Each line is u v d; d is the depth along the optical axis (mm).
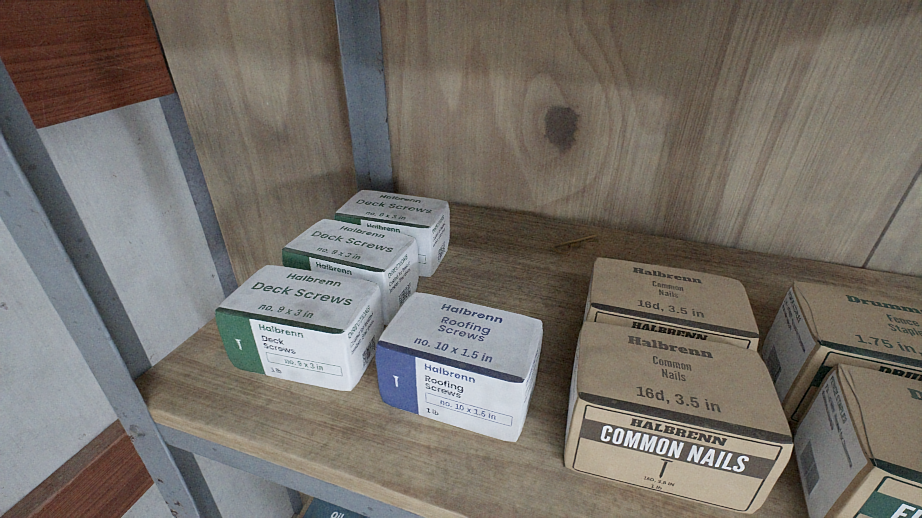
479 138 617
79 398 734
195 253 884
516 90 570
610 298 370
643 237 590
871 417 272
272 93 688
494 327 351
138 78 686
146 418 367
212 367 399
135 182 751
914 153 477
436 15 558
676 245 574
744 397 288
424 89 608
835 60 460
